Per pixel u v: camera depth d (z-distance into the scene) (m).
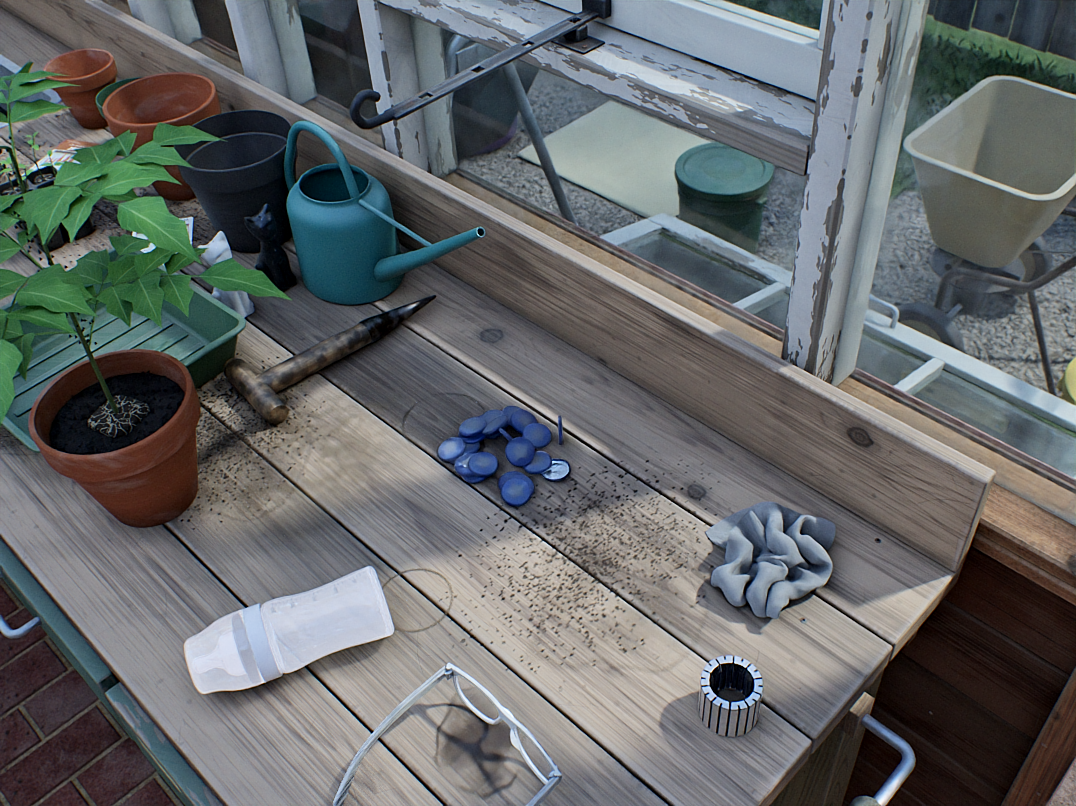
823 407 1.008
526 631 0.980
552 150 3.323
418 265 1.242
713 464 1.119
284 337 1.308
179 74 1.533
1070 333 2.592
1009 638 1.178
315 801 0.871
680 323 1.096
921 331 2.405
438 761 0.891
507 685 0.940
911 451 0.956
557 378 1.228
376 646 0.976
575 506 1.087
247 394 1.202
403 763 0.899
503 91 2.326
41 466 1.166
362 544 1.065
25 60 1.915
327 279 1.323
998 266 2.292
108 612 1.019
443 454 1.137
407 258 1.247
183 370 1.057
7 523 1.108
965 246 2.293
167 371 1.082
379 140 1.545
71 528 1.099
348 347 1.258
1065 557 0.949
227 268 0.943
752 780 0.865
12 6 2.041
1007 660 1.194
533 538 1.059
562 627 0.981
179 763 0.997
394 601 1.012
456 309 1.330
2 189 1.496
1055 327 2.612
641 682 0.935
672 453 1.133
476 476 1.113
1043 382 2.475
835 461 1.037
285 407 1.187
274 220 1.325
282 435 1.183
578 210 3.086
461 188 1.440
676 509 1.077
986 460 1.037
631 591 1.007
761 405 1.073
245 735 0.917
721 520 1.062
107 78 1.662
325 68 2.063
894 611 0.975
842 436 1.011
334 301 1.345
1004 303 2.690
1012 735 1.258
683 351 1.117
